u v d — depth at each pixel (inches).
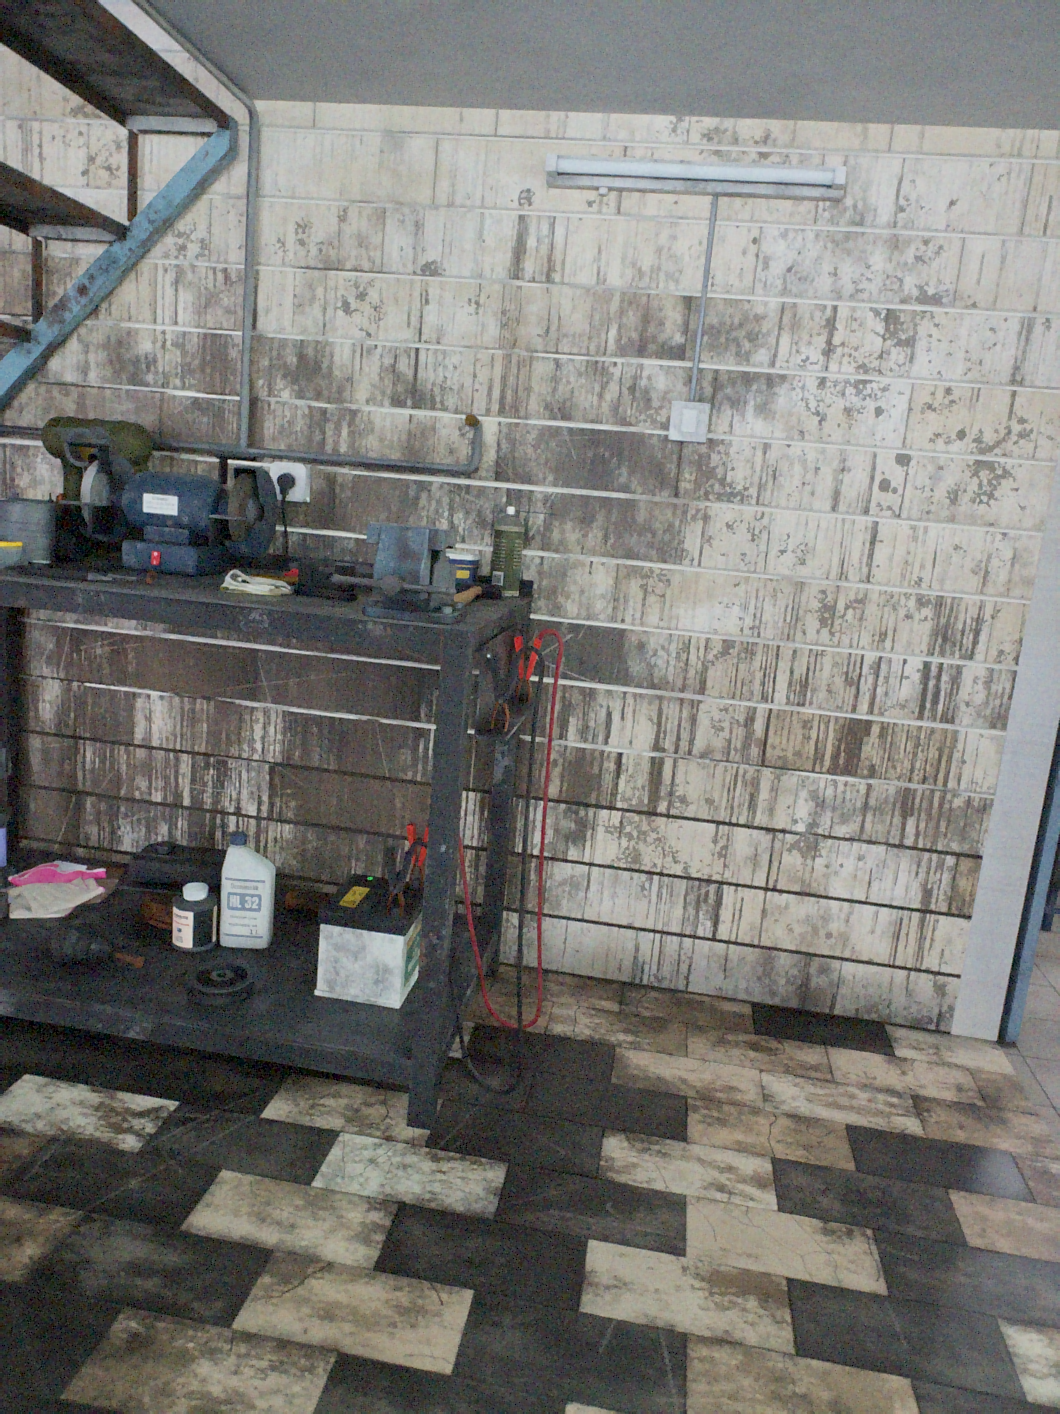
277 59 76.59
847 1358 53.90
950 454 81.76
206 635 94.60
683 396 84.18
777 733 87.91
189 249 88.45
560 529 87.72
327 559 90.00
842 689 86.39
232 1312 53.24
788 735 87.79
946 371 80.72
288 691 94.31
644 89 75.94
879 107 75.31
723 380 83.47
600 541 87.37
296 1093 72.74
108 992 74.33
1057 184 77.20
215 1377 49.33
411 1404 48.84
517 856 93.67
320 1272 56.48
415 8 66.48
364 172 85.00
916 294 80.07
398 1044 70.94
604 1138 70.80
